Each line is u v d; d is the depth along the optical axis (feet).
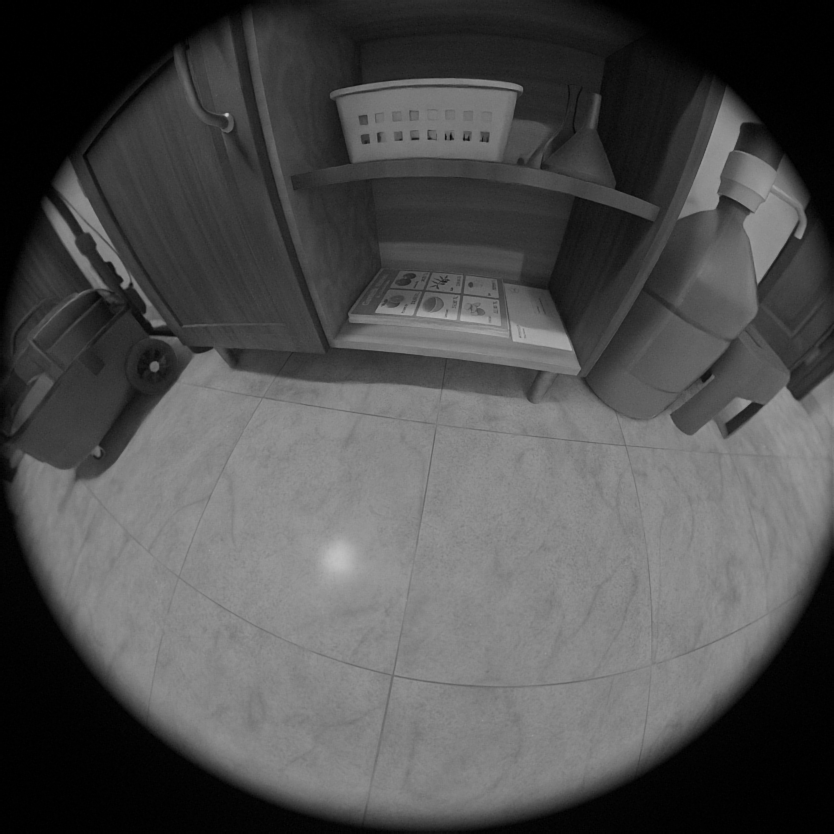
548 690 0.614
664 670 0.527
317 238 0.927
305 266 0.921
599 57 0.433
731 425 1.347
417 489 1.260
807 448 1.086
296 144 0.595
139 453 1.283
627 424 1.478
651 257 0.623
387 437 1.453
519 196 1.233
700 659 0.485
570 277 1.295
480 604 0.904
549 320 1.391
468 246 1.586
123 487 1.090
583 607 0.841
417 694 0.648
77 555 0.656
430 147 0.723
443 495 1.238
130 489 1.093
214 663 0.599
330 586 0.944
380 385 1.703
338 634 0.807
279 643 0.742
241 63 0.244
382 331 1.311
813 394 1.306
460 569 1.009
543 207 1.252
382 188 1.317
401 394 1.653
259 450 1.377
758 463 1.140
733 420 1.331
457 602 0.914
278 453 1.371
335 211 1.001
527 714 0.551
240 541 1.028
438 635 0.822
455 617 0.871
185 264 0.868
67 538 0.689
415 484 1.277
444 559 1.040
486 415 1.546
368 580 0.974
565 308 1.373
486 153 0.717
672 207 0.463
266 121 0.440
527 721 0.528
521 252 1.542
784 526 0.743
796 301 1.367
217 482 1.224
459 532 1.119
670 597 0.768
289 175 0.634
